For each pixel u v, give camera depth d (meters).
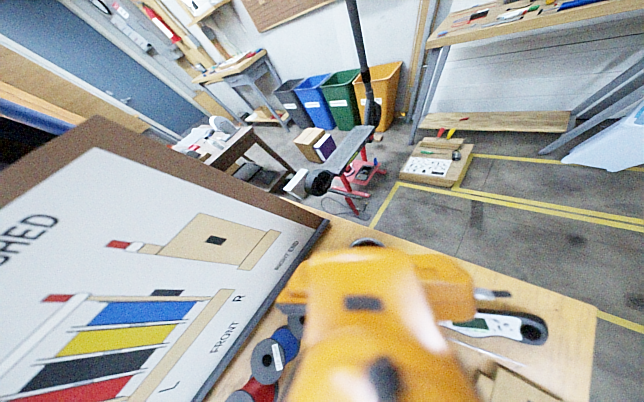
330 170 0.877
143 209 0.164
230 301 0.234
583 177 0.904
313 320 0.078
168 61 2.285
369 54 1.225
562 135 0.928
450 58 1.029
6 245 0.123
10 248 0.125
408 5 0.915
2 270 0.124
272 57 1.574
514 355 0.172
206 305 0.215
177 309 0.196
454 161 1.072
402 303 0.070
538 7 0.567
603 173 0.885
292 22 1.220
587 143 0.879
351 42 1.196
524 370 0.165
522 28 0.581
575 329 0.168
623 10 0.480
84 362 0.158
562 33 0.778
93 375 0.163
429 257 0.173
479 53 0.956
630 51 0.754
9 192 0.121
